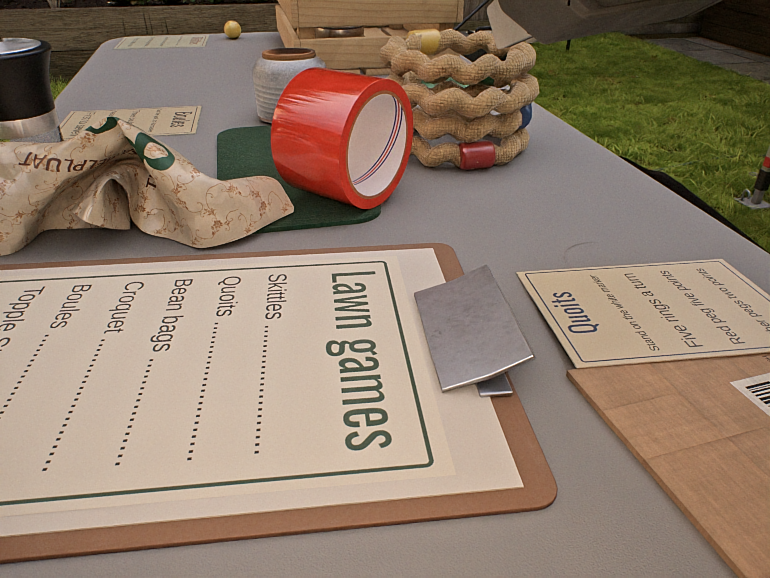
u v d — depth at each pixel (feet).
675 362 1.070
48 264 1.345
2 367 1.043
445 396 0.992
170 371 1.038
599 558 0.762
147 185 1.511
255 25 11.890
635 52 14.727
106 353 1.077
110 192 1.427
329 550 0.769
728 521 0.795
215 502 0.814
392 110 1.589
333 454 0.885
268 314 1.183
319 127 1.419
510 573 0.744
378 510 0.808
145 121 2.239
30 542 0.764
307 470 0.859
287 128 1.468
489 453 0.890
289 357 1.072
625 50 14.993
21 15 10.950
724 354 1.079
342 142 1.398
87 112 2.328
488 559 0.760
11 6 12.224
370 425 0.934
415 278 1.302
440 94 1.725
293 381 1.018
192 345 1.099
